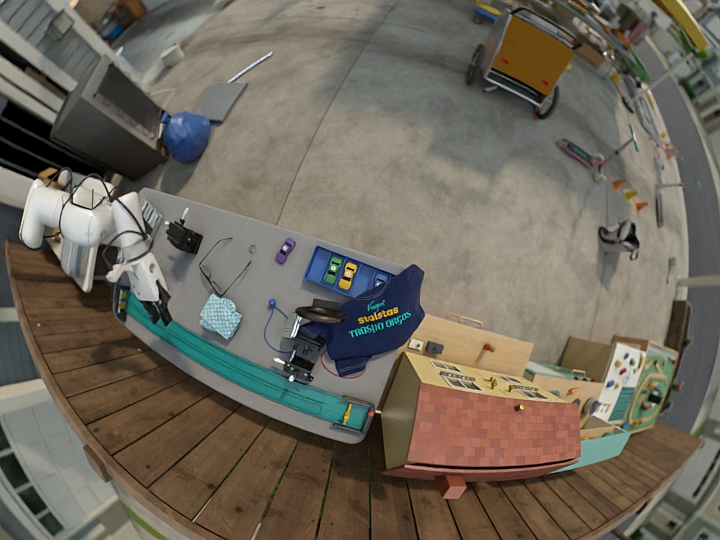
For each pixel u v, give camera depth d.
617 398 0.991
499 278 1.540
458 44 1.685
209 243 0.796
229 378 0.756
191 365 0.765
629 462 0.649
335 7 1.722
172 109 1.622
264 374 0.765
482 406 0.575
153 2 1.706
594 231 1.574
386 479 0.782
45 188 0.182
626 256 1.566
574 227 1.572
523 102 1.644
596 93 1.707
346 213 1.557
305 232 1.548
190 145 1.379
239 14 1.737
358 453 0.939
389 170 1.579
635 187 1.621
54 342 0.402
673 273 1.568
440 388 0.599
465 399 0.585
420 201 1.567
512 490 0.715
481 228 1.560
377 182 1.572
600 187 1.605
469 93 1.636
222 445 0.662
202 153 1.584
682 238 1.611
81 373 0.442
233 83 1.586
